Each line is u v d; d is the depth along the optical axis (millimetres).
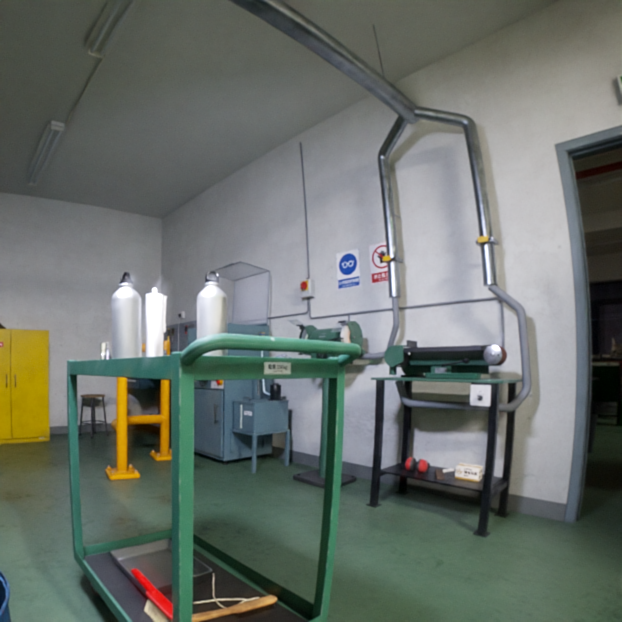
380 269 2611
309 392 3227
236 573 1226
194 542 1472
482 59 1782
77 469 1297
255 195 3746
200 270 4619
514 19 1550
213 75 2457
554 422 1657
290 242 3372
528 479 1761
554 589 1047
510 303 1728
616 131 1279
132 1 1709
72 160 3685
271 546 1700
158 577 1198
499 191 1847
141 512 2160
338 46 1521
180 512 671
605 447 3013
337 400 892
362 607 1158
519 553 1350
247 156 3656
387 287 2573
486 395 1597
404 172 2376
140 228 5286
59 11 1805
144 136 3301
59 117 2920
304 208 3185
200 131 3223
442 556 1441
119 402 2897
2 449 3709
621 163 2744
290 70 2353
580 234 1512
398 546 1591
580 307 1536
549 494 1655
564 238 1575
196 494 2500
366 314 2736
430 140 2178
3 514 2008
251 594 1090
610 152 2935
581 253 1518
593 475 2222
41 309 4616
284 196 3405
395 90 1793
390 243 2334
